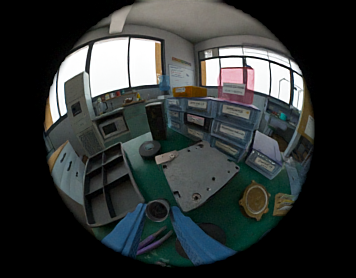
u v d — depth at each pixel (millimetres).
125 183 122
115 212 54
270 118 744
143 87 1416
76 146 571
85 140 638
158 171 166
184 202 70
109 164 150
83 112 520
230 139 177
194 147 168
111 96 948
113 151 215
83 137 599
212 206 85
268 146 124
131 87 1239
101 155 177
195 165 124
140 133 1228
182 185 93
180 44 1387
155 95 1699
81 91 375
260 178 95
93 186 79
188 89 357
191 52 1780
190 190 85
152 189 123
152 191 119
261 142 145
